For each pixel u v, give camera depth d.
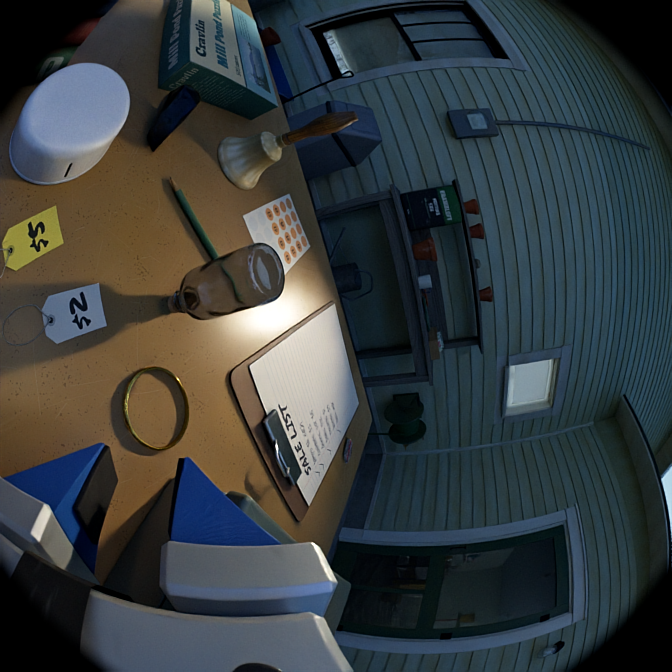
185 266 0.213
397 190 1.463
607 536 0.811
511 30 0.639
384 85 1.359
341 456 0.474
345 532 2.026
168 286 0.195
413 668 0.657
